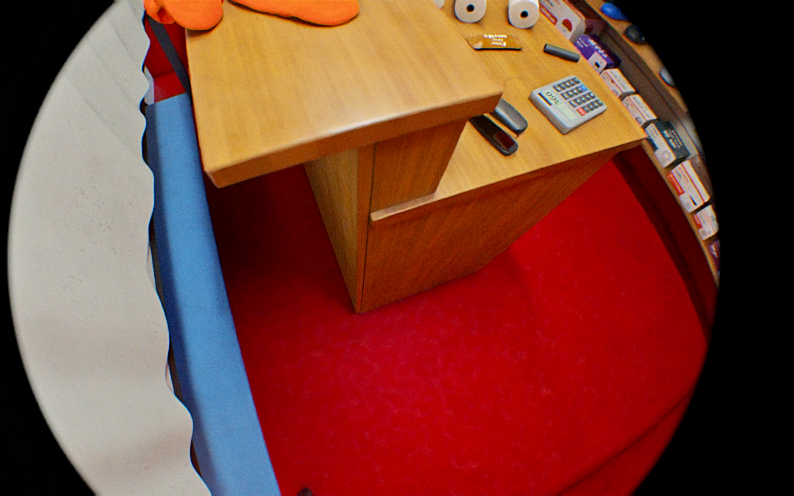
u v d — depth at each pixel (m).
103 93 0.498
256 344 1.274
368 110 0.271
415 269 0.913
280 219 1.468
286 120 0.265
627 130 0.539
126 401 0.354
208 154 0.252
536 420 1.195
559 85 0.544
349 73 0.286
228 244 1.419
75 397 0.278
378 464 1.136
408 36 0.308
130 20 0.639
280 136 0.259
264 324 1.303
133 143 0.592
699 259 1.346
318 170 0.822
